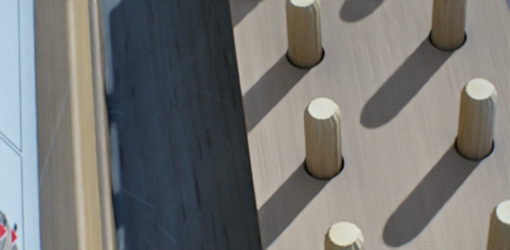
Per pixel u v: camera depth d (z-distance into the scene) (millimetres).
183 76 395
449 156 338
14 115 346
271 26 364
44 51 367
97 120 373
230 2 370
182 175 376
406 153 339
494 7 364
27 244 329
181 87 393
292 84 353
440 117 345
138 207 371
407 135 342
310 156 333
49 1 376
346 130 344
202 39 402
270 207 333
